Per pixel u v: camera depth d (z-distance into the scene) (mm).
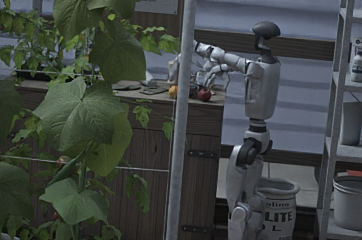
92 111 2193
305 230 5890
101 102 2205
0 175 2327
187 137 5145
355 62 5244
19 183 2332
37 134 3167
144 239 5290
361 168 5737
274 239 5434
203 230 5247
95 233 5305
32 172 5257
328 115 5619
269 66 4856
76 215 2111
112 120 2183
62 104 2215
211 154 5148
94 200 2194
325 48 5599
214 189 5217
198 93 5336
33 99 5167
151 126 5147
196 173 5184
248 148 4905
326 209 5311
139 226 5276
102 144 2338
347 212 5393
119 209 5263
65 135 2167
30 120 3275
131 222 5274
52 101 2241
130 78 2271
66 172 2275
